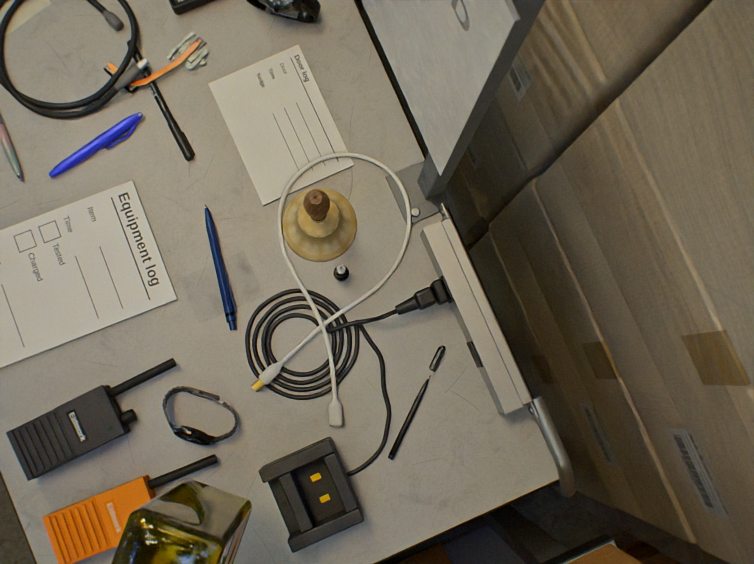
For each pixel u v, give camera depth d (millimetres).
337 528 898
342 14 1001
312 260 970
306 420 957
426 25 643
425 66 698
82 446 918
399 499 951
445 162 775
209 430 953
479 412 962
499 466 957
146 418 953
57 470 945
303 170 974
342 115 990
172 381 957
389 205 981
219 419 955
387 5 738
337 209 926
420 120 804
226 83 986
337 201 962
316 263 973
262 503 947
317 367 962
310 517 905
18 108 981
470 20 537
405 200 974
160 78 989
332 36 998
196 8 997
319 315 955
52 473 945
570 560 960
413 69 744
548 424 927
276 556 942
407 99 821
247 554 942
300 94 987
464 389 964
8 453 946
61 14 993
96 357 958
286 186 972
